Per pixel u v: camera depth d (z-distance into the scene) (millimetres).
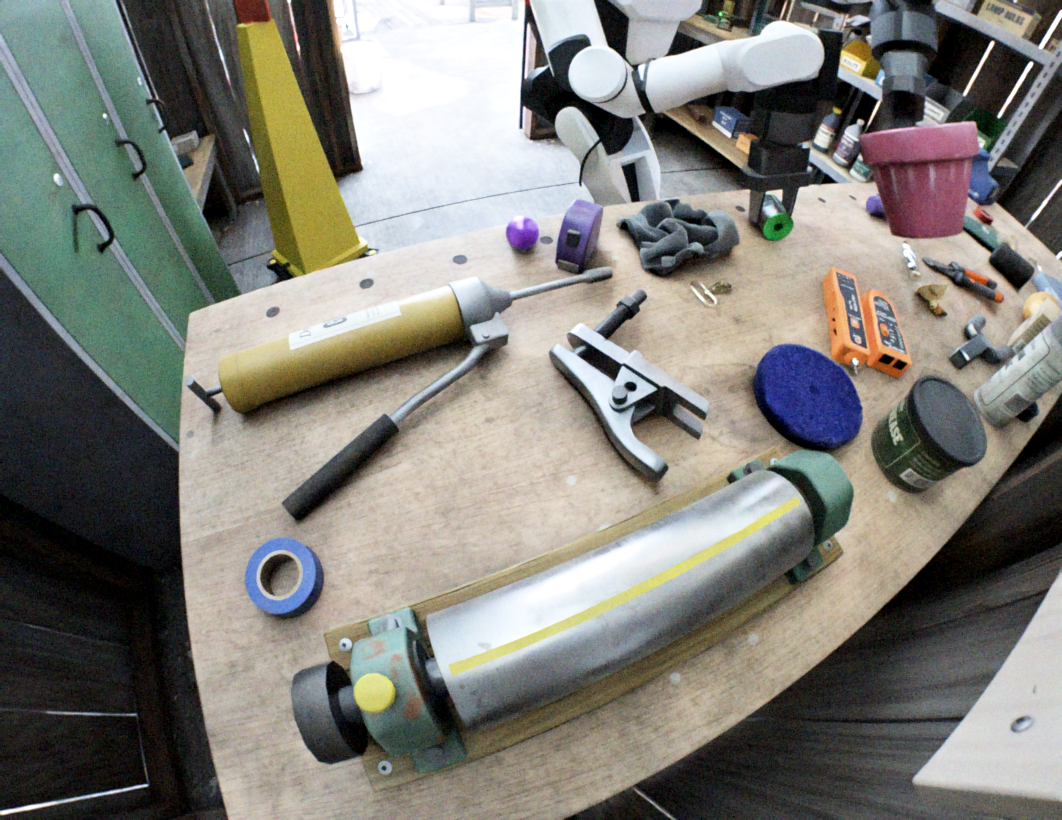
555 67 534
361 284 522
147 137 825
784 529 261
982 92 1203
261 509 358
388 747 193
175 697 881
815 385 444
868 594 339
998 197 1265
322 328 403
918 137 334
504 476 394
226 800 222
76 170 529
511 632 222
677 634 242
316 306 499
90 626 790
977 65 1167
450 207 2121
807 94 456
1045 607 121
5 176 356
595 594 236
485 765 263
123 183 700
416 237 1970
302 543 346
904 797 178
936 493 400
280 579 326
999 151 996
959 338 556
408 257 554
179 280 946
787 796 266
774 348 472
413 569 343
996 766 73
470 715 203
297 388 403
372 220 2041
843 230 689
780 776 305
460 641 218
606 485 395
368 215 2065
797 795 259
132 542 913
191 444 387
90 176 574
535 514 376
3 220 356
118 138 680
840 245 657
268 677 281
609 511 381
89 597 828
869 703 334
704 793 350
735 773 361
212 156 1704
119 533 861
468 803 246
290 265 1613
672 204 621
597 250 581
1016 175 1174
